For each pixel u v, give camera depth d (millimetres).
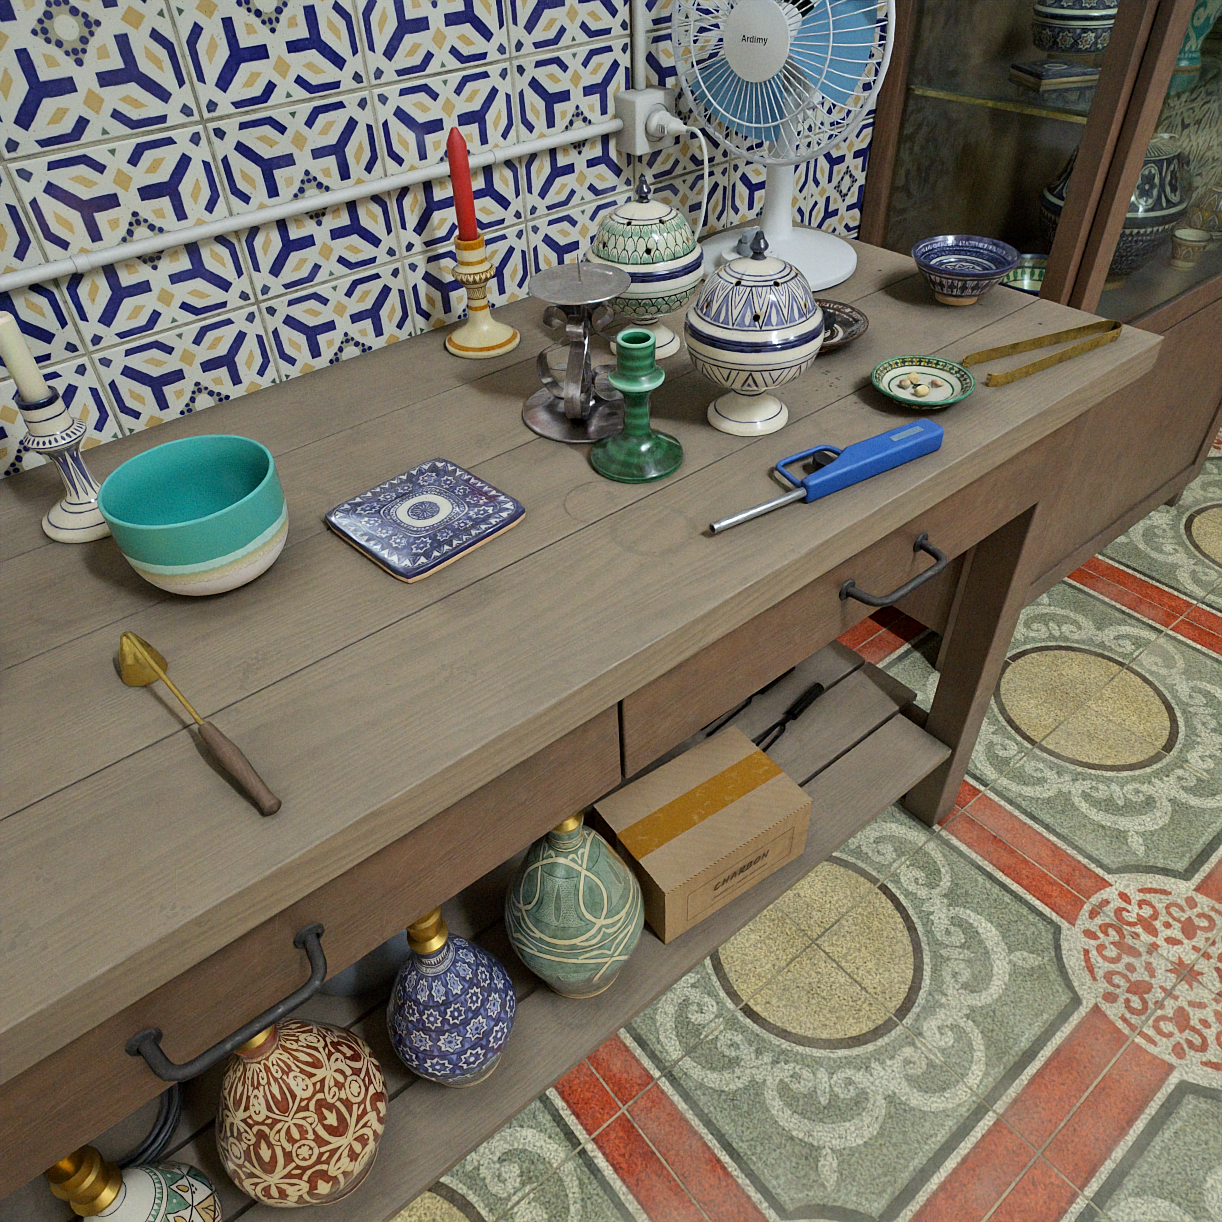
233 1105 836
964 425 866
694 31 1114
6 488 859
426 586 720
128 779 586
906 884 1448
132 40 773
